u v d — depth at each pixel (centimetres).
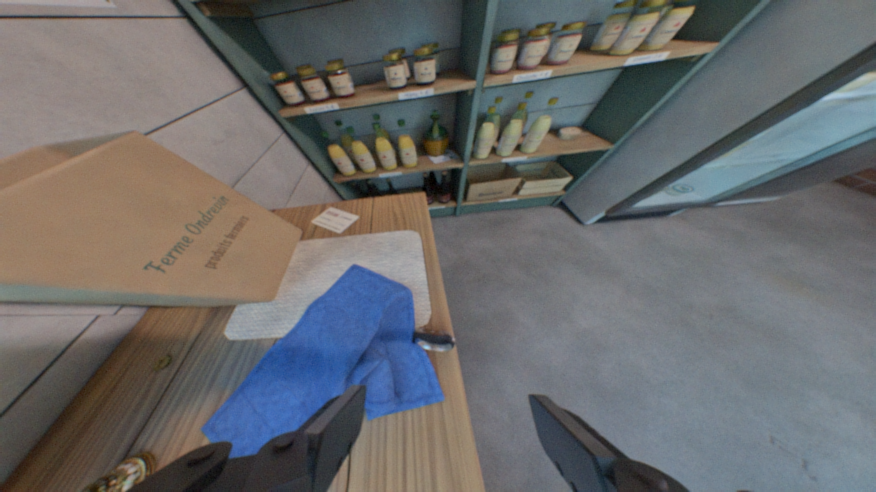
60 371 24.9
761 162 81.0
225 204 25.8
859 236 103.8
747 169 90.4
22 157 18.6
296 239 38.5
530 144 91.2
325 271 33.3
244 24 59.3
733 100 61.4
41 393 23.5
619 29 63.1
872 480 57.4
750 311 88.0
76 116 29.4
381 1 61.4
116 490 17.6
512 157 95.6
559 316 96.1
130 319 31.2
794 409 68.0
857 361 73.7
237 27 56.4
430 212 145.6
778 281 94.5
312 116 92.1
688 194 109.5
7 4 25.6
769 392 71.3
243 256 27.1
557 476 64.8
